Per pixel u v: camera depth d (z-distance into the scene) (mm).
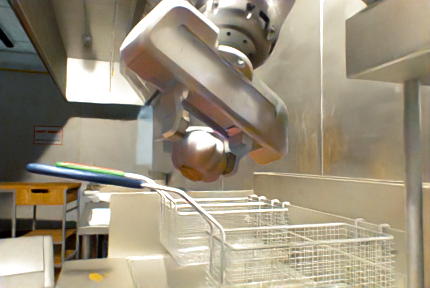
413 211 530
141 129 6054
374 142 967
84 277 1006
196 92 319
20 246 1696
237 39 376
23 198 3362
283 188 1163
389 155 916
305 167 1287
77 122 5739
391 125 913
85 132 5770
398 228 716
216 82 335
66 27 3606
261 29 371
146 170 6052
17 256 1660
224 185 2107
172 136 301
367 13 496
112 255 1218
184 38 326
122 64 4431
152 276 1216
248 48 383
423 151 821
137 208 1251
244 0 366
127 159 5961
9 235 5368
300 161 1320
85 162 5751
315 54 1244
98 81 4795
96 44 4128
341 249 828
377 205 771
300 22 1343
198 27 334
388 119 922
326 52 1183
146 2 2593
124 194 1239
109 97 4831
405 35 433
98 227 1791
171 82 320
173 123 297
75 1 3013
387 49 459
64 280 980
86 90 4742
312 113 1253
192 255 1030
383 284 750
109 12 3231
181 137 301
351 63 525
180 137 301
